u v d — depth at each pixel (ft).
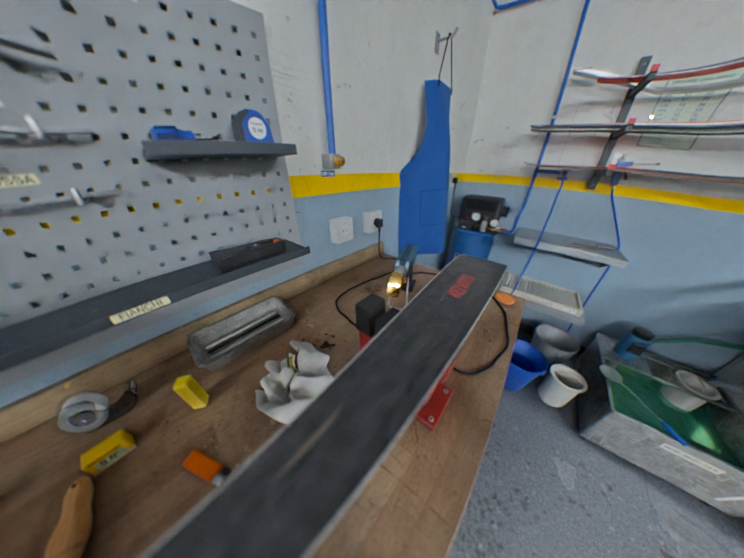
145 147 0.766
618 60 2.601
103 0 0.661
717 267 2.731
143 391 1.164
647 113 2.649
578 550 2.066
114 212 0.957
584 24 2.647
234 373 1.318
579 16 2.638
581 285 4.257
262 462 0.496
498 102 3.891
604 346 3.719
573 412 3.630
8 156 0.632
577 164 3.519
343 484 0.461
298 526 0.393
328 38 1.481
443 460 0.912
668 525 2.126
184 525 0.375
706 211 2.614
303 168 1.773
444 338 0.876
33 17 0.582
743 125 1.822
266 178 1.522
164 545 0.343
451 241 5.940
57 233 0.810
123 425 0.977
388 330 0.924
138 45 0.785
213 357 1.396
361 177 2.355
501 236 4.986
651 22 2.242
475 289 1.217
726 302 2.779
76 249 0.882
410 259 1.776
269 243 1.541
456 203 5.263
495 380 1.279
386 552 0.653
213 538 0.364
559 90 3.229
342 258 2.553
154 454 0.880
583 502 2.476
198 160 1.166
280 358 1.438
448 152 2.980
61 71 0.655
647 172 2.480
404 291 2.232
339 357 1.453
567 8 2.675
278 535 0.378
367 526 0.717
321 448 0.528
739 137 2.170
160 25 0.808
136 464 0.832
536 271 4.773
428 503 0.777
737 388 2.482
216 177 1.273
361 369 0.748
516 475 2.856
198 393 1.073
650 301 3.527
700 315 3.064
